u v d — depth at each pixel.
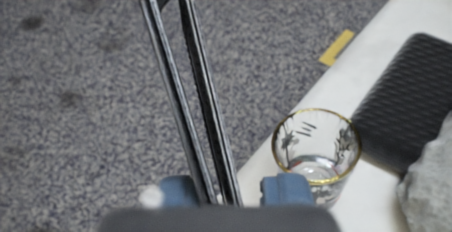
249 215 0.057
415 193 0.304
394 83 0.364
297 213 0.057
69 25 1.539
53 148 1.308
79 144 1.306
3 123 1.368
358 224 0.335
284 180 0.127
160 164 1.250
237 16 1.486
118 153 1.280
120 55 1.453
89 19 1.544
